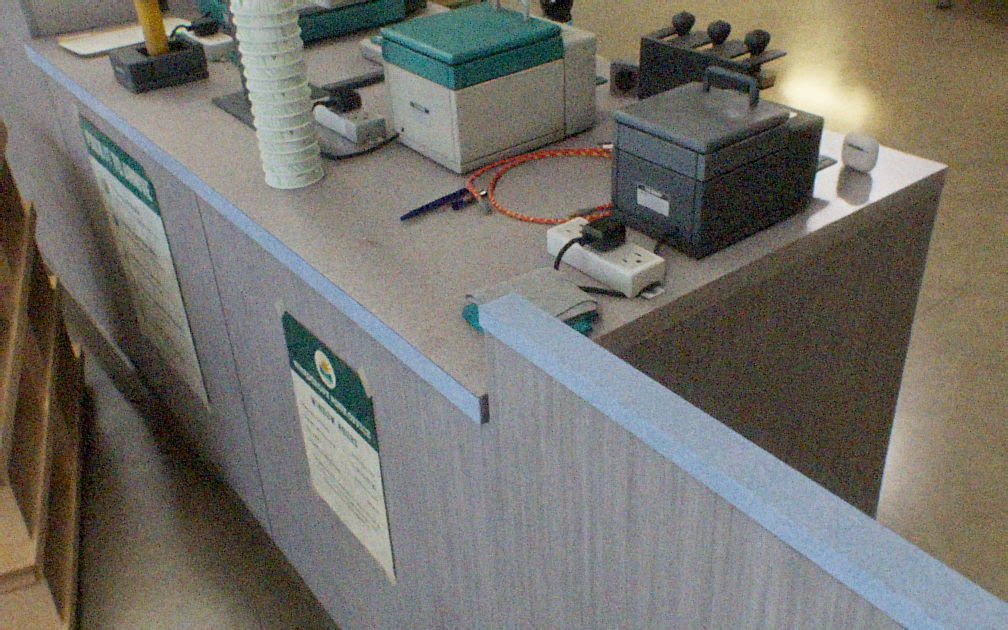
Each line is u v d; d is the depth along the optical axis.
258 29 1.197
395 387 1.089
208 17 1.839
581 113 1.400
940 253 2.869
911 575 0.565
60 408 2.121
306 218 1.224
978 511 1.993
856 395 1.361
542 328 0.799
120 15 2.022
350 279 1.086
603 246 1.041
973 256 2.845
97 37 1.904
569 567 0.870
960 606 0.546
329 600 1.631
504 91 1.297
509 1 5.531
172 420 2.182
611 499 0.772
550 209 1.214
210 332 1.669
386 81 1.383
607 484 0.769
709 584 0.703
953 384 2.343
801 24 4.836
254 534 2.022
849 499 1.478
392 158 1.377
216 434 1.899
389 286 1.069
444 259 1.116
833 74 4.207
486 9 1.400
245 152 1.418
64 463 2.114
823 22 4.838
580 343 0.777
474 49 1.245
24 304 1.945
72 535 1.929
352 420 1.236
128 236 1.896
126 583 1.934
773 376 1.204
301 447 1.468
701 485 0.670
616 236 1.047
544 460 0.839
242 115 1.526
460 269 1.094
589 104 1.403
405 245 1.150
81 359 2.469
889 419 1.455
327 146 1.426
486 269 1.091
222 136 1.475
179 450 2.267
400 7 1.944
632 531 0.763
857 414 1.385
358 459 1.268
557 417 0.796
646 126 1.073
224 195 1.294
